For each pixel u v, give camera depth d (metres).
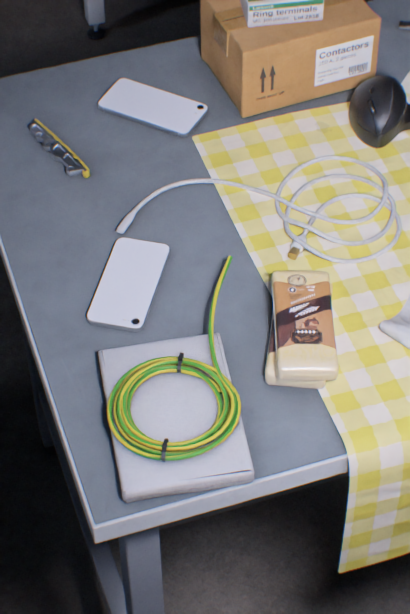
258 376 1.492
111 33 3.204
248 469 1.384
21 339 2.560
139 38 3.189
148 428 1.421
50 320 1.550
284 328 1.479
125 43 3.177
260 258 1.612
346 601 2.177
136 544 1.487
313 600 2.179
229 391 1.434
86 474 1.406
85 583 2.204
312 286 1.522
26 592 2.193
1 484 2.337
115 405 1.431
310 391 1.478
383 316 1.548
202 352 1.490
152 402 1.444
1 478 2.346
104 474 1.406
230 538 2.261
